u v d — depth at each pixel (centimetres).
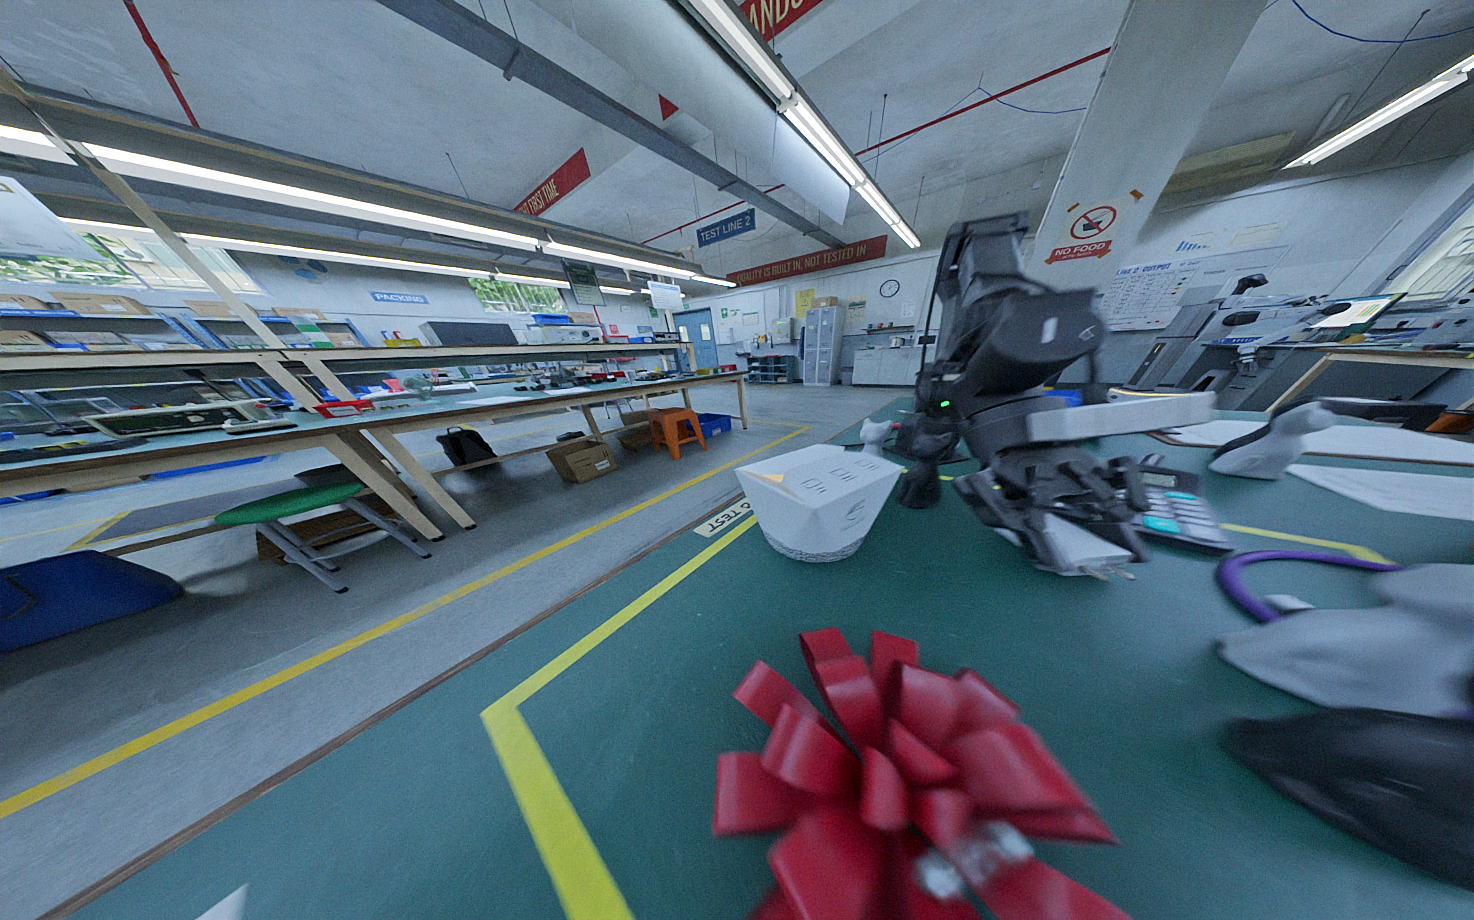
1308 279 290.2
